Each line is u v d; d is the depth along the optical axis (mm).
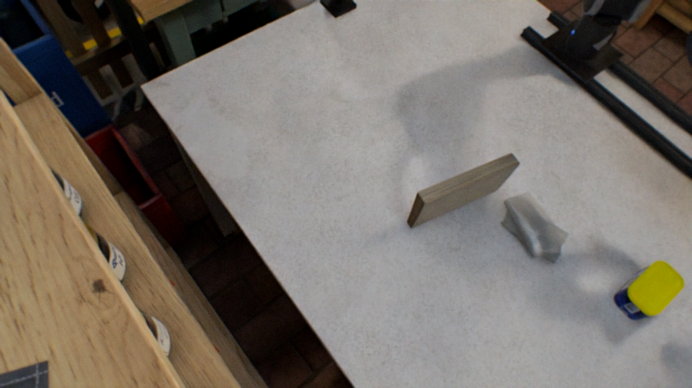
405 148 848
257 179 802
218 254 1484
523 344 697
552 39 961
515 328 707
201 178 1151
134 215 996
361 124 867
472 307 719
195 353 556
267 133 847
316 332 689
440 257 754
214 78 899
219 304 1412
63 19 1385
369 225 773
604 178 841
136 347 255
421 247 760
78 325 259
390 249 756
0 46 628
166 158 1636
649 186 839
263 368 1335
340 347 681
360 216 780
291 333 1384
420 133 865
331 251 749
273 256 740
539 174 838
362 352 680
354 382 660
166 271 944
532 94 923
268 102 879
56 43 1053
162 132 1685
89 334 257
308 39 959
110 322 261
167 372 251
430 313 711
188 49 1058
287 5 1553
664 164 863
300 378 1328
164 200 1238
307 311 703
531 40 981
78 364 250
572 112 908
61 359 250
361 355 677
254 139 839
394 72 930
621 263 766
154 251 962
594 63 930
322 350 1366
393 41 969
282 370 1335
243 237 1516
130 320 262
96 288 269
